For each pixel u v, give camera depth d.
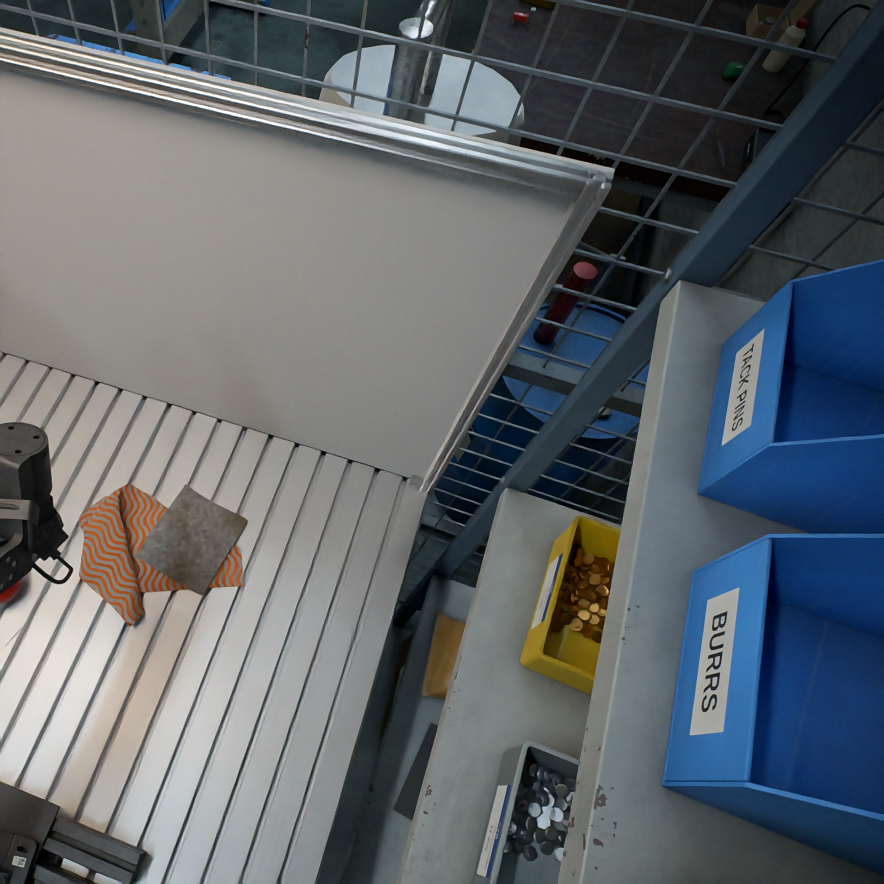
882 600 0.366
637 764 0.373
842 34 1.341
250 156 0.612
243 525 1.013
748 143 1.302
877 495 0.380
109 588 0.967
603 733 0.382
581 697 0.777
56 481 1.050
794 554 0.361
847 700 0.385
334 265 0.698
